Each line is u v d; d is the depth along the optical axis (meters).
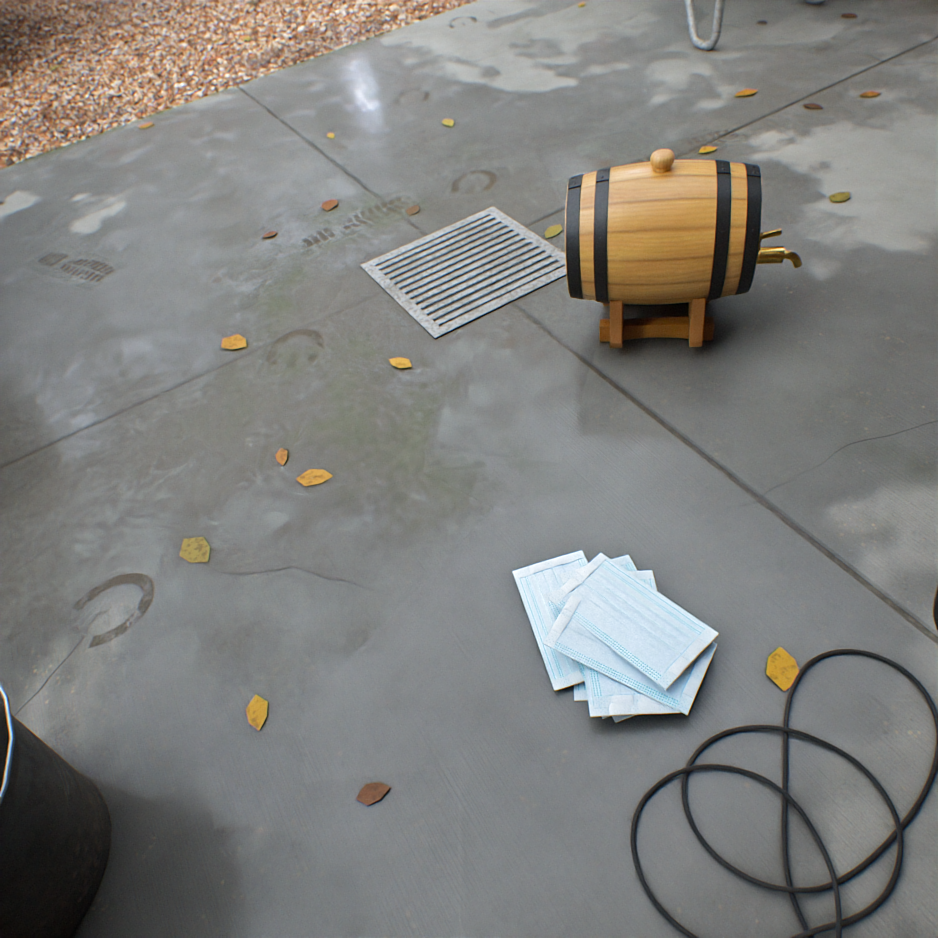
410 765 0.773
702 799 0.708
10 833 0.608
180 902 0.715
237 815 0.765
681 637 0.786
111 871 0.745
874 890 0.637
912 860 0.648
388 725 0.807
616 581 0.850
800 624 0.816
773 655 0.793
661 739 0.752
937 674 0.755
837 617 0.815
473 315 1.306
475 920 0.667
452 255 1.457
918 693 0.745
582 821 0.710
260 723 0.830
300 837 0.740
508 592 0.902
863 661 0.776
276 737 0.818
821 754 0.719
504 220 1.521
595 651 0.794
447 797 0.745
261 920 0.693
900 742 0.716
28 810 0.633
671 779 0.724
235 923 0.695
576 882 0.675
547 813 0.720
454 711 0.807
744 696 0.770
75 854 0.698
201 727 0.840
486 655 0.848
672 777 0.719
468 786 0.749
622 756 0.747
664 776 0.727
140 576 1.009
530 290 1.332
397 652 0.868
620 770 0.738
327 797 0.763
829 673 0.773
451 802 0.741
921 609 0.806
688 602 0.855
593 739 0.763
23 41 3.262
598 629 0.807
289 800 0.767
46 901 0.663
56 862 0.669
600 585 0.846
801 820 0.682
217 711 0.851
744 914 0.639
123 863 0.749
